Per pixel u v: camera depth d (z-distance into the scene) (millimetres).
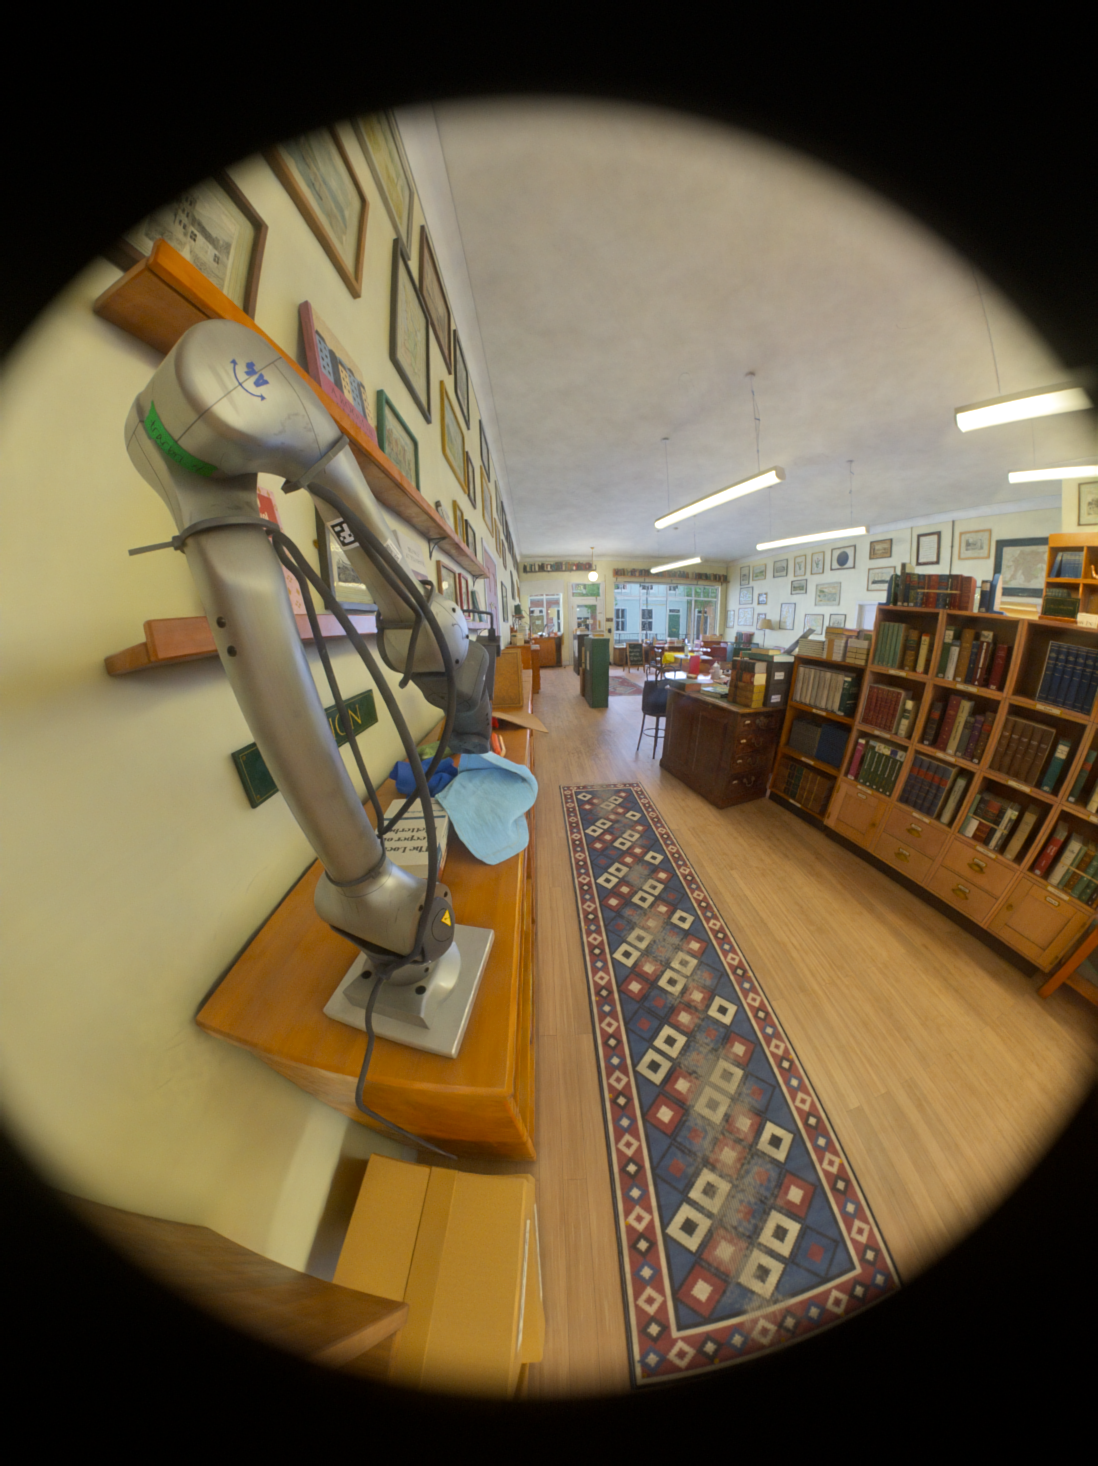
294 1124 279
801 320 907
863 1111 451
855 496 3043
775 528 5167
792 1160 413
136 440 64
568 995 1053
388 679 834
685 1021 894
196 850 273
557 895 1558
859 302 616
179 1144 127
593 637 4869
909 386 1011
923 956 815
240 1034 202
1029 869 581
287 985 264
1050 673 497
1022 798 731
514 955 322
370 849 209
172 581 236
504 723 1102
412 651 239
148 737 225
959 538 2422
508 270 892
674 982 1046
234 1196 140
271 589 126
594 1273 275
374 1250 180
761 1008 871
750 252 591
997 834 733
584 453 3191
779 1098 581
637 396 2067
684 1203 395
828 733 1706
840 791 1580
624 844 1899
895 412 1329
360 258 316
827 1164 368
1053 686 492
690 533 6324
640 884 1575
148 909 201
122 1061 122
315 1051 205
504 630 4239
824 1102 523
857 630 1445
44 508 92
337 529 178
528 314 1226
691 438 2653
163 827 235
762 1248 244
